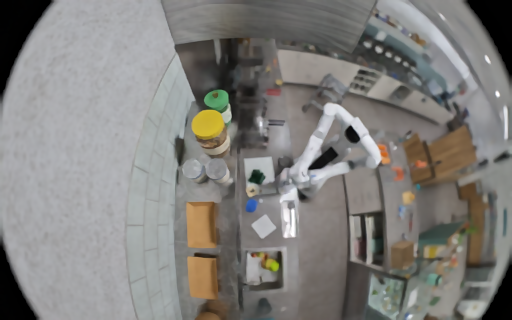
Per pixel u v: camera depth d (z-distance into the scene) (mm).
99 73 163
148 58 313
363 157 989
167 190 504
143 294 261
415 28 1344
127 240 267
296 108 2785
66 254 94
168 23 336
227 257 511
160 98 422
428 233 1934
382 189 1451
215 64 1126
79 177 155
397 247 1142
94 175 194
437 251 1578
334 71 2472
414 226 1320
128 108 284
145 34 258
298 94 2905
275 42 2131
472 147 810
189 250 507
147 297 272
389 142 1647
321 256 2030
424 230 2166
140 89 317
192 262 484
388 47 1901
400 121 3013
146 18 228
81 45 88
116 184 260
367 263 1550
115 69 205
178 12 305
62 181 115
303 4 310
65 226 109
